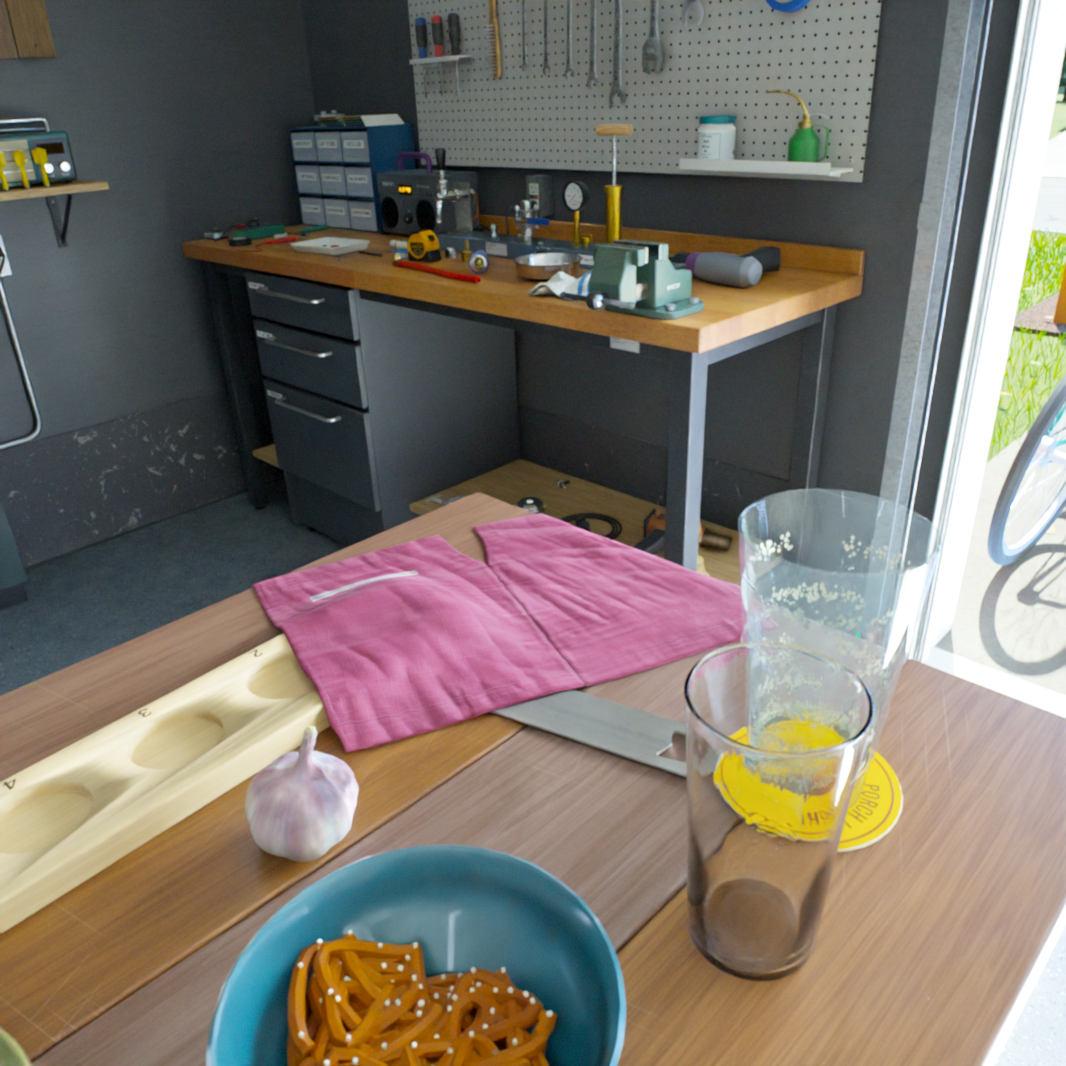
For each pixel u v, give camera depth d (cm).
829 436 205.2
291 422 260.9
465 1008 32.6
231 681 53.5
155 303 277.7
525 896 35.7
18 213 242.5
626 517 239.7
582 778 47.6
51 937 39.2
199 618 63.7
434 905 36.7
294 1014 31.4
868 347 191.0
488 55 227.8
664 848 42.9
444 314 199.6
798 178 186.2
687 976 36.6
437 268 207.6
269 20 276.8
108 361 272.4
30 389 256.3
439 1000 33.2
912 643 206.1
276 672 55.6
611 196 192.2
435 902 36.7
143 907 40.6
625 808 45.5
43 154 228.1
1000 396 385.8
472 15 232.2
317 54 286.0
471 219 229.5
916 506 196.0
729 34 185.5
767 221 197.2
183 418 295.3
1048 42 158.7
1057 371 428.9
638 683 55.0
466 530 75.2
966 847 42.2
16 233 243.6
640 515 240.5
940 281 167.2
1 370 251.1
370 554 71.3
